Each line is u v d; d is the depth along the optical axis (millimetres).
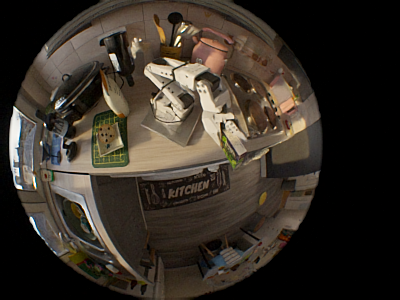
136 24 187
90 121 389
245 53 304
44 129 340
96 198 329
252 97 432
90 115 395
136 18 140
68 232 212
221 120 175
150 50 328
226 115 167
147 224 1079
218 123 183
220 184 1193
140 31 246
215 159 361
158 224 1083
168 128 363
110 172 348
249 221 1007
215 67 343
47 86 205
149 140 373
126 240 416
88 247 241
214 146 371
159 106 329
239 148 182
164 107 318
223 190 1171
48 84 201
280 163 729
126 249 343
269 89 493
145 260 529
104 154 332
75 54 191
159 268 520
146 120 368
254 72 459
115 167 350
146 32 262
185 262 836
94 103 362
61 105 224
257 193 1133
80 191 322
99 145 343
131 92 416
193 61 386
